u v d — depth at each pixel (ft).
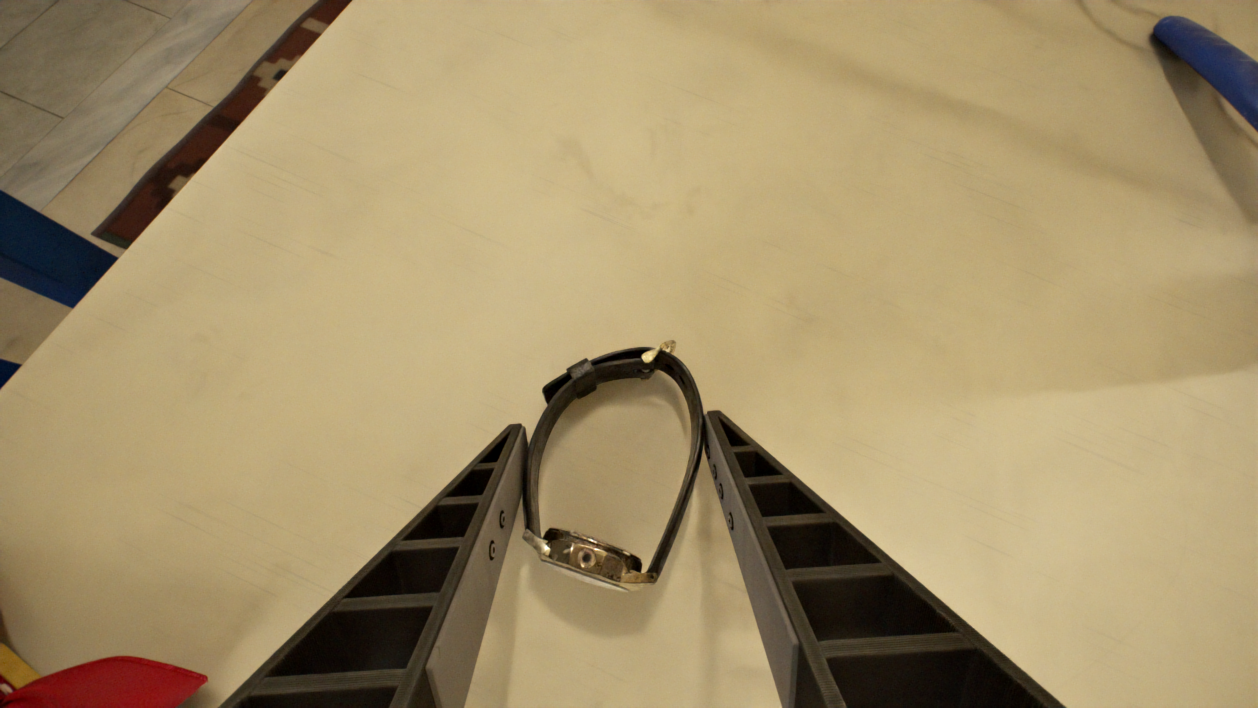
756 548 0.331
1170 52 0.854
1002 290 0.673
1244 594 0.564
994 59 0.817
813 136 0.737
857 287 0.658
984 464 0.592
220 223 0.622
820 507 0.363
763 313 0.636
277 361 0.571
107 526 0.504
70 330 0.566
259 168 0.652
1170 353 0.660
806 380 0.610
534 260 0.637
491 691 0.482
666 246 0.658
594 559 0.428
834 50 0.798
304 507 0.523
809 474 0.573
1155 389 0.641
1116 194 0.743
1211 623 0.552
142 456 0.528
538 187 0.673
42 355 0.554
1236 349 0.670
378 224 0.638
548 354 0.597
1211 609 0.556
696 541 0.540
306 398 0.560
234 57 3.763
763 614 0.321
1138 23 0.873
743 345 0.620
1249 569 0.574
